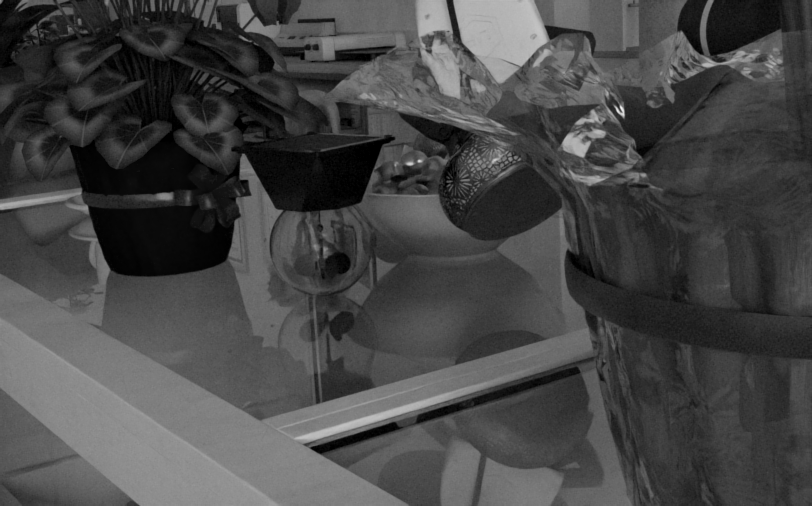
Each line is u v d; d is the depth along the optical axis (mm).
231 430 618
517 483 699
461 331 4073
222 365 1626
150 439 647
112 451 706
